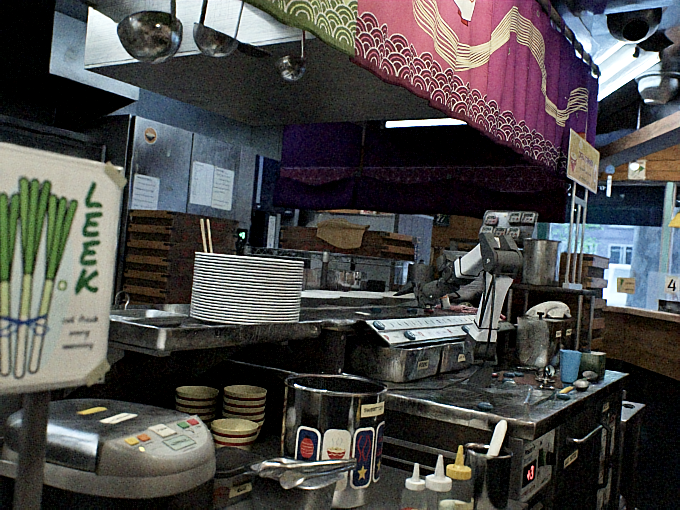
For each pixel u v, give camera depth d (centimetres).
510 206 364.3
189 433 115.0
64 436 104.1
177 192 461.7
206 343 141.9
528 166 362.6
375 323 187.9
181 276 411.7
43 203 74.0
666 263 561.0
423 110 265.4
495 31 202.8
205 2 131.6
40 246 73.9
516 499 153.3
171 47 118.9
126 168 431.1
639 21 296.1
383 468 167.6
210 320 162.6
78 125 452.4
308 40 192.4
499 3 203.4
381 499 145.3
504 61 207.1
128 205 427.5
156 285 406.6
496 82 204.7
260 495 126.1
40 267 74.0
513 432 154.0
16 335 72.3
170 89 266.2
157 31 115.8
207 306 163.3
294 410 140.5
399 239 319.1
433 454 164.6
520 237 320.6
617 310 405.6
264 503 125.7
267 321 162.8
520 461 153.3
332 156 433.4
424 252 530.3
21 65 385.6
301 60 152.1
